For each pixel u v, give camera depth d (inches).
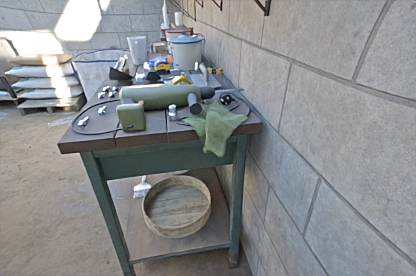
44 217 59.80
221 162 34.05
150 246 42.47
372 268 16.59
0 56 114.42
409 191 13.35
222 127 27.18
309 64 20.03
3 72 113.67
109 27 127.93
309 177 21.79
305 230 23.72
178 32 64.32
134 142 26.70
